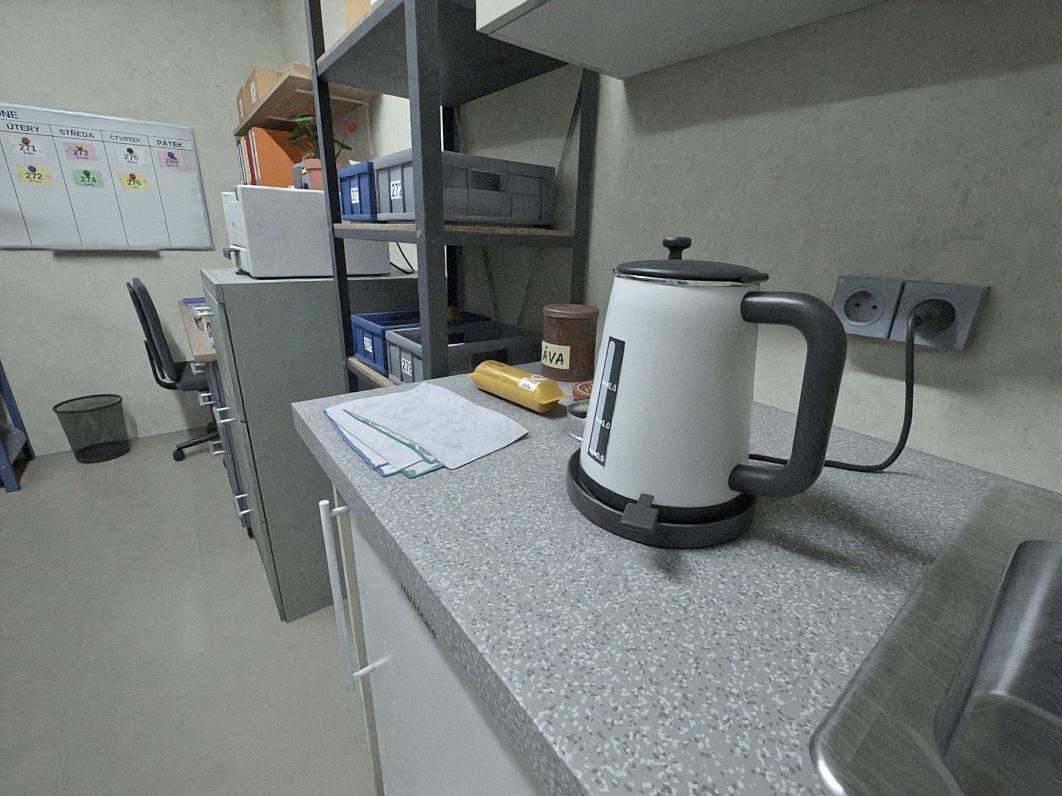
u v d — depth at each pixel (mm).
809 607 322
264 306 1136
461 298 1406
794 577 351
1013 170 475
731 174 707
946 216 523
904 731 238
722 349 350
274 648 1325
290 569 1368
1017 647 434
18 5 1909
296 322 1190
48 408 2320
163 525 1844
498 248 1229
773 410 703
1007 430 515
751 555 374
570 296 1042
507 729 268
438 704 501
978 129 490
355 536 670
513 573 345
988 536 405
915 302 526
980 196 498
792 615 315
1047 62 443
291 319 1181
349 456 513
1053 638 420
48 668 1235
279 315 1162
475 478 477
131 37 2136
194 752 1053
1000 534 409
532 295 1151
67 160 2114
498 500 439
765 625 306
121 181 2243
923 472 524
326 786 1000
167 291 2483
